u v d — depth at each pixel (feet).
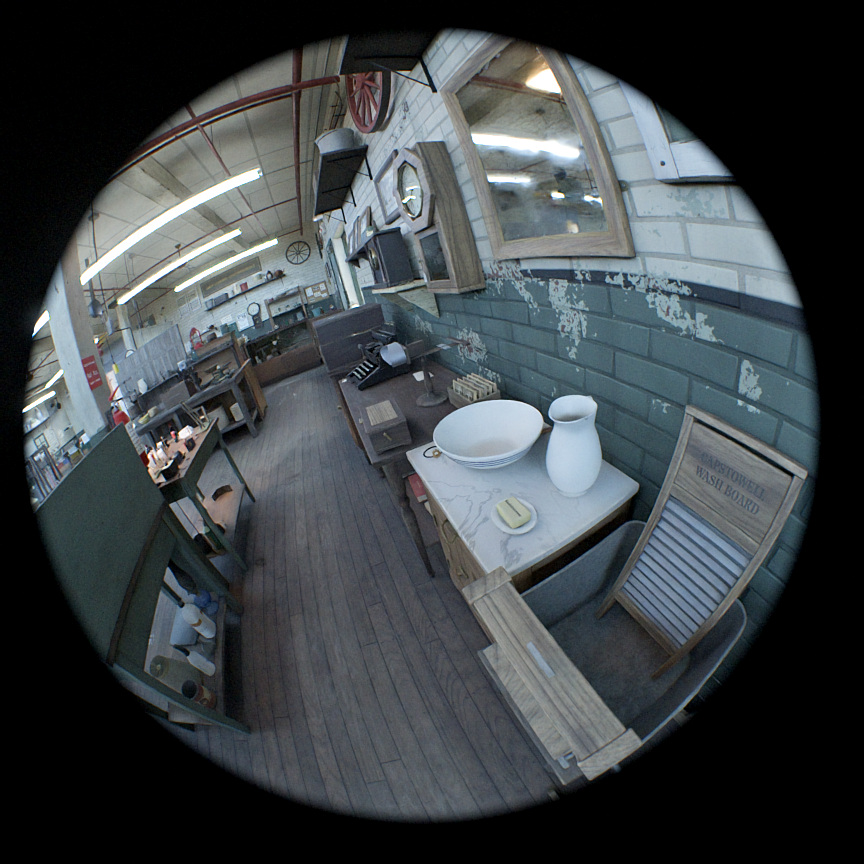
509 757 1.873
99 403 2.860
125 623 1.673
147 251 10.006
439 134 2.631
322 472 8.419
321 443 9.971
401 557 5.314
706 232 0.908
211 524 4.918
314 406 13.221
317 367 19.626
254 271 21.478
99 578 1.582
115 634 1.390
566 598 2.153
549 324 2.770
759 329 0.840
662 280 1.399
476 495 2.684
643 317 1.700
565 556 2.286
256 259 21.128
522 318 3.143
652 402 1.891
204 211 9.217
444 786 1.653
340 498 7.229
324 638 3.985
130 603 1.933
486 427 3.384
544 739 0.924
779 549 0.828
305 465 8.970
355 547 5.747
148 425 9.834
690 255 1.106
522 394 3.767
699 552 1.340
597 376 2.414
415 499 5.514
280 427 12.158
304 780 1.699
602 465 2.533
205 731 2.093
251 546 6.221
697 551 1.357
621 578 1.967
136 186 3.945
